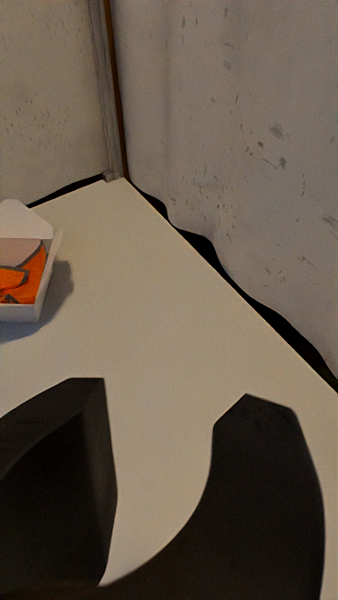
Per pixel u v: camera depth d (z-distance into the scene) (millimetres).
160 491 454
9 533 90
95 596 63
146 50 558
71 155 750
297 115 384
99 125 737
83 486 120
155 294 624
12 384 534
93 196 768
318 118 372
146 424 500
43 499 104
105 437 141
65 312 604
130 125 687
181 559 68
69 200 761
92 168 794
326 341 536
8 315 570
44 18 573
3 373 544
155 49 548
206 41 458
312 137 388
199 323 591
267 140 431
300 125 388
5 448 96
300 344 1034
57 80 642
